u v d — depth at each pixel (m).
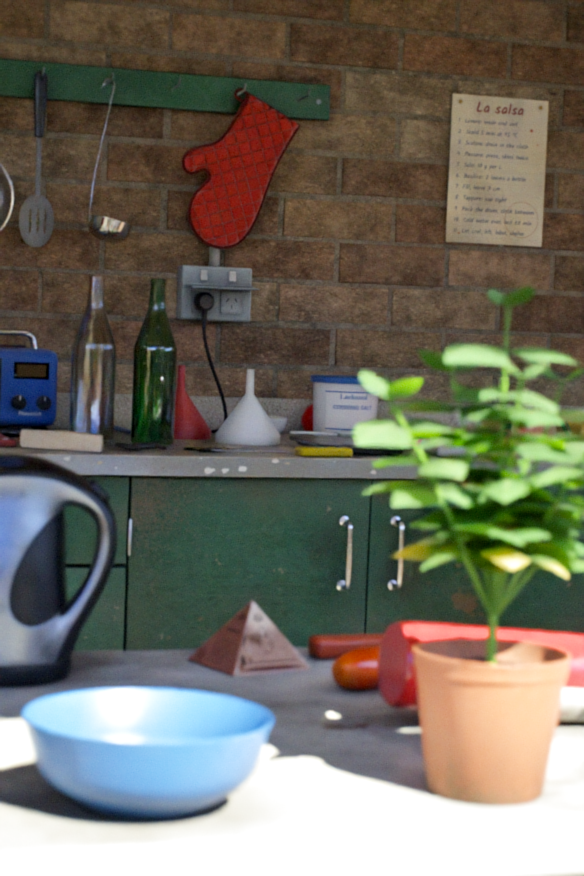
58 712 1.471
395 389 1.398
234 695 1.846
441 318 3.841
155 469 3.038
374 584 3.197
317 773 1.545
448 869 1.386
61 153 3.573
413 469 3.178
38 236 3.506
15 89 3.513
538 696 1.452
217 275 3.640
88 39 3.571
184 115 3.643
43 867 1.290
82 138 3.587
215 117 3.662
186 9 3.631
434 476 1.537
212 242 3.613
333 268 3.760
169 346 3.667
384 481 3.188
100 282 3.614
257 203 3.631
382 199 3.786
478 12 3.816
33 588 1.840
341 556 3.174
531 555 1.466
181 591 3.091
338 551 3.172
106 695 1.502
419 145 3.798
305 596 3.160
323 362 3.768
